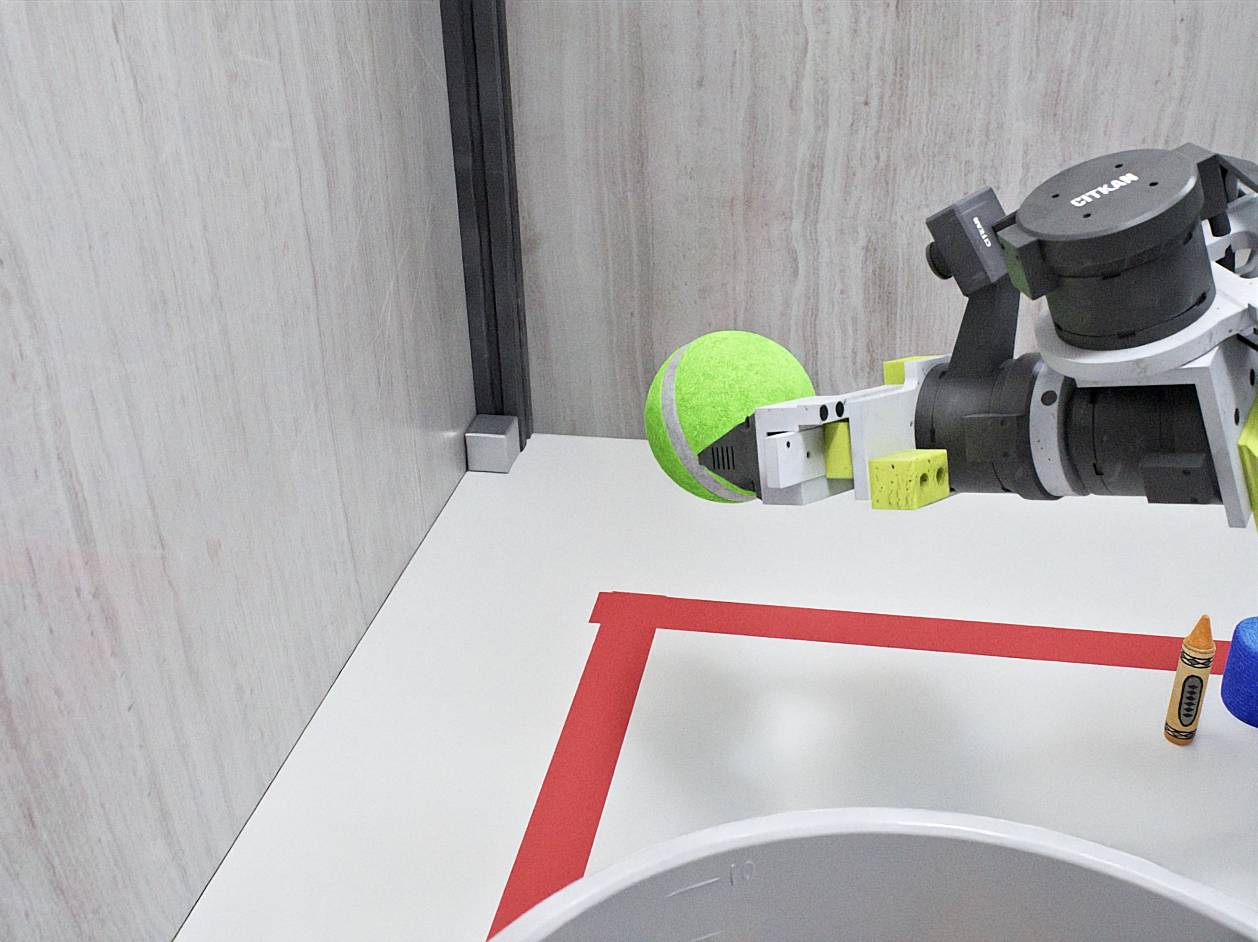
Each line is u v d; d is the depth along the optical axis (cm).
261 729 73.8
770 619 89.0
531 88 101.1
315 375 78.0
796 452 51.2
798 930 38.4
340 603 84.2
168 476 62.0
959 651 85.2
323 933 65.4
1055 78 93.8
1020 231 45.9
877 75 96.0
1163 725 78.1
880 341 105.7
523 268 108.4
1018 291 53.2
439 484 102.7
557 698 81.9
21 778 52.3
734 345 60.8
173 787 64.4
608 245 106.1
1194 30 90.7
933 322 104.1
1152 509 101.1
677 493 105.2
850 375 107.6
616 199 104.1
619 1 96.8
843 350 106.7
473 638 87.9
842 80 96.6
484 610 90.9
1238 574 92.6
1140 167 45.7
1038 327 49.4
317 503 79.5
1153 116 93.8
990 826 37.0
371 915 66.4
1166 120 93.8
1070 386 51.6
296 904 67.2
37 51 50.4
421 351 96.5
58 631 54.1
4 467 50.0
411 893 67.7
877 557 95.8
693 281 106.2
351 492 84.8
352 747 78.2
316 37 75.1
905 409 53.8
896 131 97.6
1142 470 47.7
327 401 80.0
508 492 106.0
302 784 75.3
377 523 89.8
